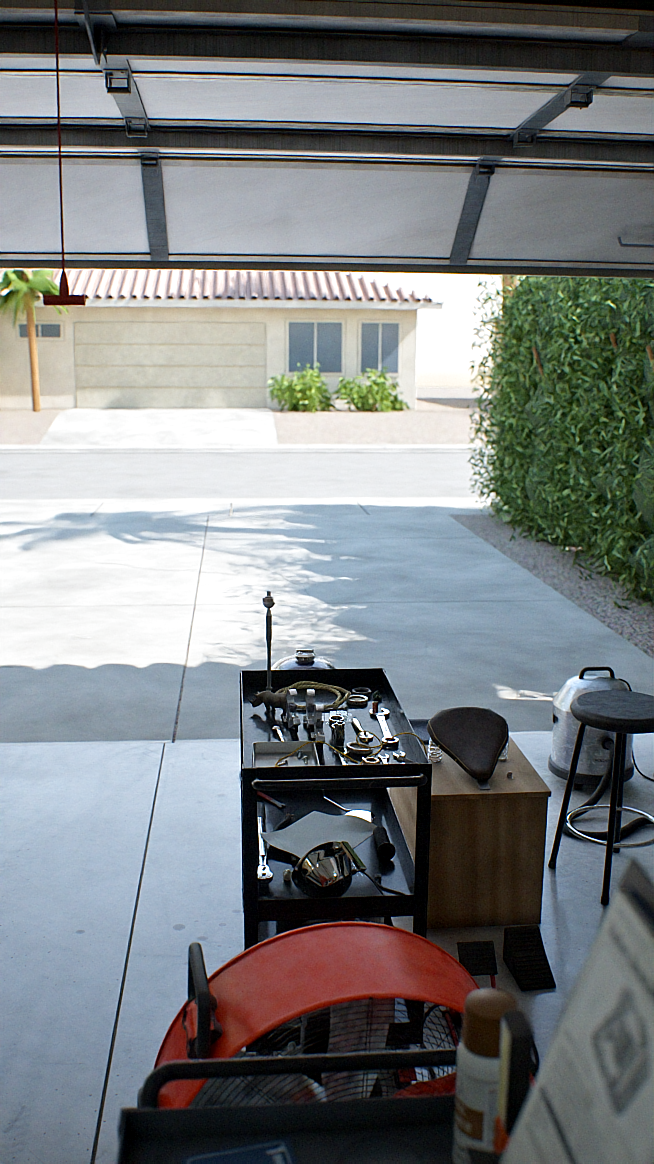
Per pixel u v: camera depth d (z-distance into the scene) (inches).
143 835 152.42
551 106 115.78
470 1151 33.87
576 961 120.37
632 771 169.55
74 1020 108.63
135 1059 102.55
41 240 160.72
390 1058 49.94
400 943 71.19
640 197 158.04
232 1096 67.89
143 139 129.85
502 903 127.60
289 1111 46.71
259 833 107.58
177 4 85.29
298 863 95.91
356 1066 49.72
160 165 148.03
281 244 164.20
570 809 162.40
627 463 306.71
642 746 189.62
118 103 115.93
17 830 153.46
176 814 159.72
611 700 137.13
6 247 161.66
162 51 91.00
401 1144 46.27
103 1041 105.27
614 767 131.94
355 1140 46.51
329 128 128.60
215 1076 49.19
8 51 89.89
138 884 137.94
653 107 116.42
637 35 89.94
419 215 159.79
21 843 149.28
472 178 152.94
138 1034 106.50
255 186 152.95
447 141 133.03
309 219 159.55
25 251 162.70
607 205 159.35
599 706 134.68
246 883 92.53
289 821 114.13
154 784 171.10
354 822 112.49
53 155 146.07
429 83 107.32
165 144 130.20
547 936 125.78
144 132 125.73
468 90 110.77
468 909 127.36
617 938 30.74
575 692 167.54
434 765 132.61
